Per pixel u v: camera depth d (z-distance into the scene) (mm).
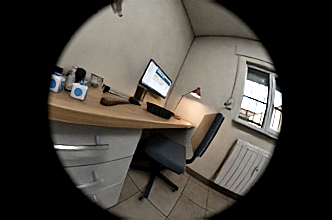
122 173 244
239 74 872
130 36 587
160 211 355
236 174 567
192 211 385
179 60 1357
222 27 917
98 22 325
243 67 841
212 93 1065
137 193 459
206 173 845
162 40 891
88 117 105
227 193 585
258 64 702
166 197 507
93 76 344
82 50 351
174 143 813
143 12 527
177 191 608
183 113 1254
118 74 670
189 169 978
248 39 777
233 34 913
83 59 386
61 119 67
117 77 674
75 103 99
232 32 888
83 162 119
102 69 538
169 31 903
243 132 732
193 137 730
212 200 518
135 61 751
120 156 215
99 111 130
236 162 615
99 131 144
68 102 85
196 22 1085
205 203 480
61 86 87
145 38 711
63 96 88
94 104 148
